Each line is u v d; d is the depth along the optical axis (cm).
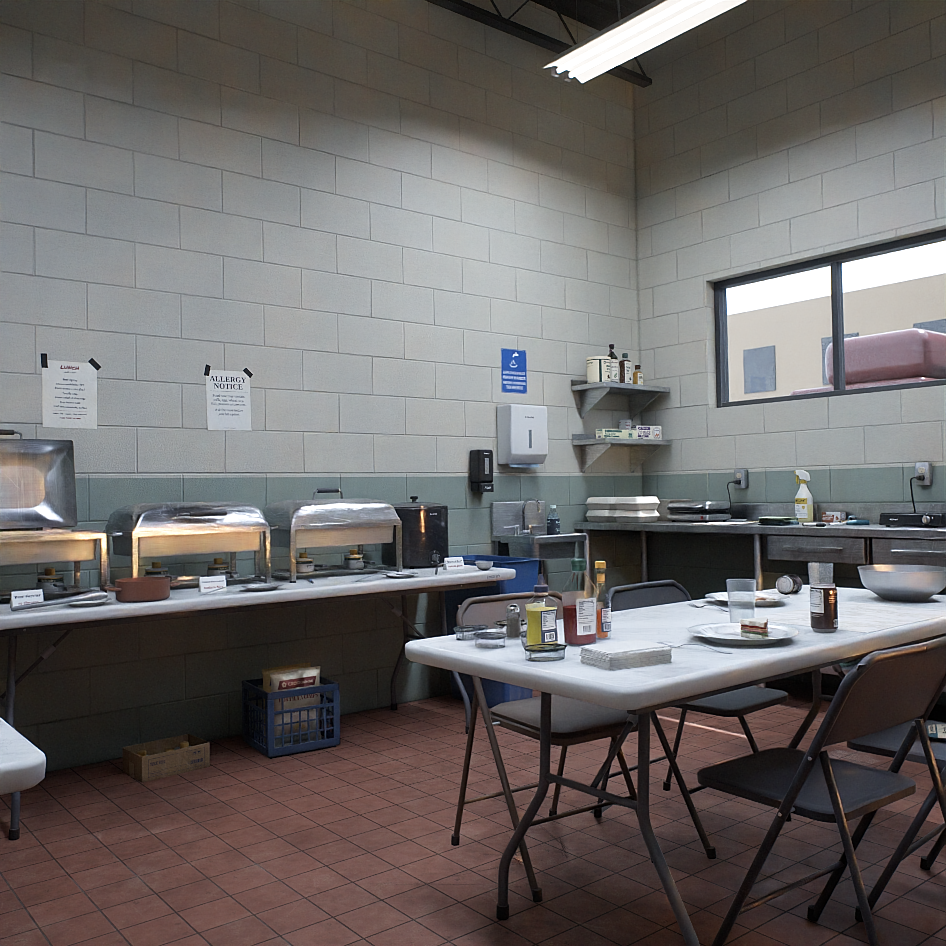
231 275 427.6
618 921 233.9
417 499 491.1
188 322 413.9
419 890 254.3
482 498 519.6
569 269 569.1
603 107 593.1
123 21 399.3
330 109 463.9
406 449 487.5
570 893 250.7
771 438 530.4
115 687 389.0
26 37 374.2
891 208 475.0
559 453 559.1
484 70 529.7
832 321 510.4
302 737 400.6
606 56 460.1
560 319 562.9
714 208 561.3
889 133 475.8
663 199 592.4
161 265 406.8
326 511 397.3
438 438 501.1
